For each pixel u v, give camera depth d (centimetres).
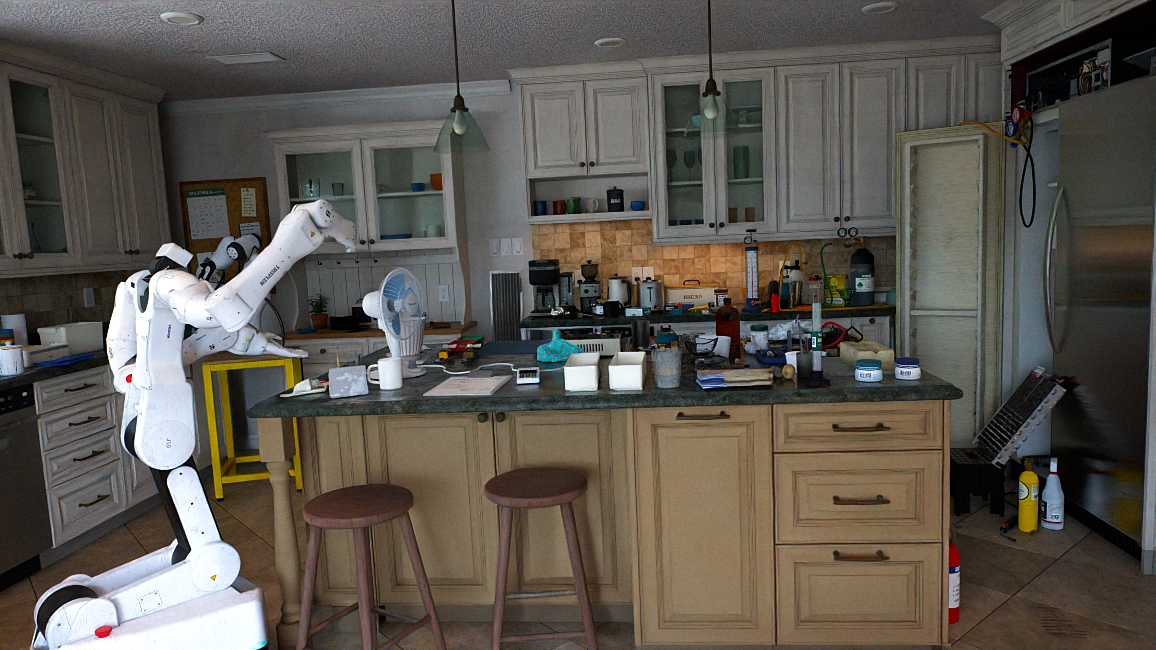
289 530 253.4
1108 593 285.7
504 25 378.4
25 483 337.2
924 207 420.7
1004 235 402.9
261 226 534.8
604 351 310.0
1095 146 320.7
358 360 300.3
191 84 476.0
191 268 542.8
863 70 456.8
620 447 266.6
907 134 419.7
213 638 220.1
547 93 479.5
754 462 235.3
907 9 383.6
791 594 239.3
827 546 236.3
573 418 267.4
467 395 245.2
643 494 240.0
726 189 472.1
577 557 231.0
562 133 481.3
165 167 536.8
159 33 364.6
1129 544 315.8
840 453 232.7
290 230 205.8
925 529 233.5
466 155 517.7
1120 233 306.1
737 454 235.7
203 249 540.4
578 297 521.7
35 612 218.9
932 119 456.8
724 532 238.9
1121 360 308.4
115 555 367.5
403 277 281.4
